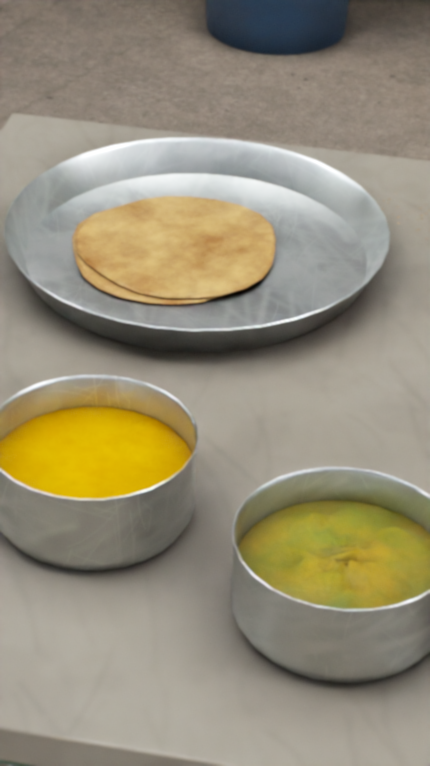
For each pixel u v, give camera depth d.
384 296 1.386
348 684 1.051
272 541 1.090
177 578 1.121
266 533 1.096
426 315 1.367
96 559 1.113
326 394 1.282
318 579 1.055
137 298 1.363
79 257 1.407
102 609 1.097
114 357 1.312
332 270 1.407
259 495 1.099
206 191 1.501
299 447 1.231
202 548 1.145
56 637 1.076
